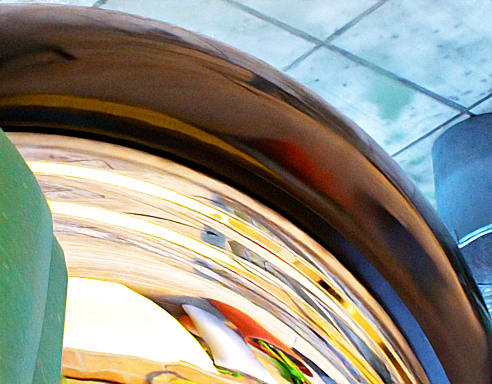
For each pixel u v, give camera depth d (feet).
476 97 6.737
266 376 0.301
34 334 0.225
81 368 0.291
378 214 0.363
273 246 0.332
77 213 0.317
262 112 0.361
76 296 0.296
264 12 5.966
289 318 0.317
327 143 0.366
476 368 0.372
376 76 6.475
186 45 0.373
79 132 0.348
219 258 0.319
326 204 0.353
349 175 0.364
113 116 0.347
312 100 0.380
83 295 0.297
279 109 0.365
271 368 0.302
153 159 0.342
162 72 0.359
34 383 0.221
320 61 6.320
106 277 0.300
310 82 6.453
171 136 0.347
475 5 6.104
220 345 0.299
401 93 6.612
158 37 0.372
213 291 0.307
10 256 0.228
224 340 0.300
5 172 0.245
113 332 0.294
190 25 5.986
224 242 0.324
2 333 0.214
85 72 0.354
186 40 0.376
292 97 0.374
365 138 0.385
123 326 0.295
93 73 0.354
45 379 0.227
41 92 0.348
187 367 0.295
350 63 6.361
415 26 6.186
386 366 0.337
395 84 6.542
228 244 0.324
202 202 0.331
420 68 6.471
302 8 5.973
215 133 0.350
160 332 0.296
